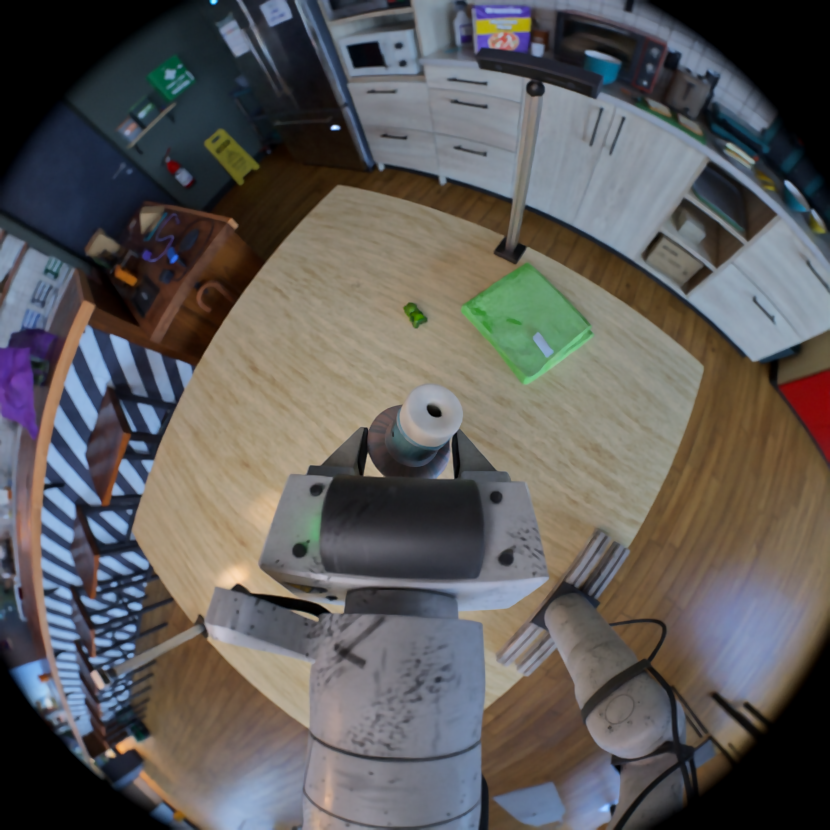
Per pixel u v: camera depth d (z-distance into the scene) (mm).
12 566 1097
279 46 625
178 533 625
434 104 923
